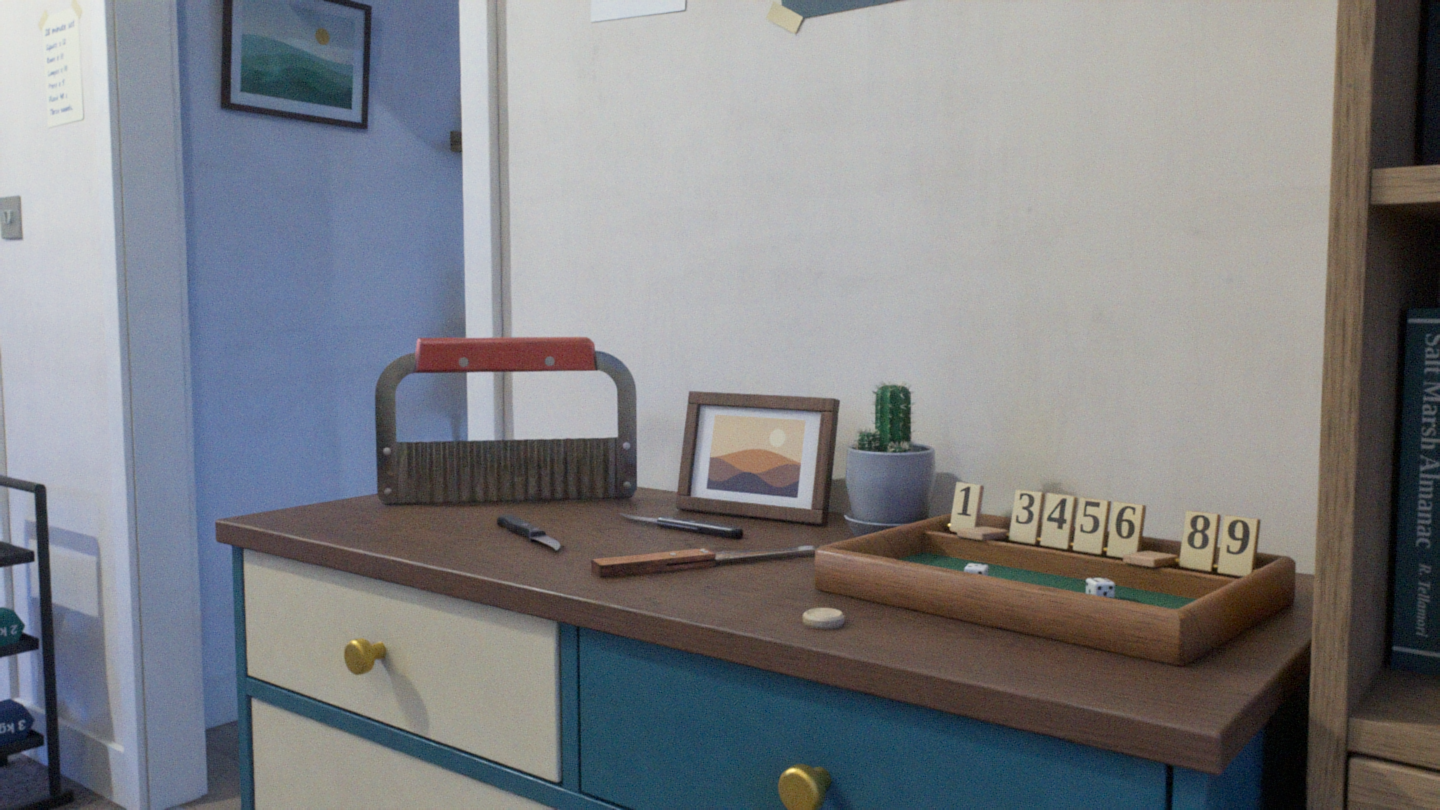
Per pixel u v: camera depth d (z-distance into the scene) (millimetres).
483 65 1555
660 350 1427
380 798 1115
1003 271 1156
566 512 1265
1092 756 687
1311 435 999
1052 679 720
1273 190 1004
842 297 1268
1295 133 991
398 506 1302
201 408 2698
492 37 1553
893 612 870
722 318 1368
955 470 1201
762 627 832
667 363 1422
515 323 1577
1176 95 1047
